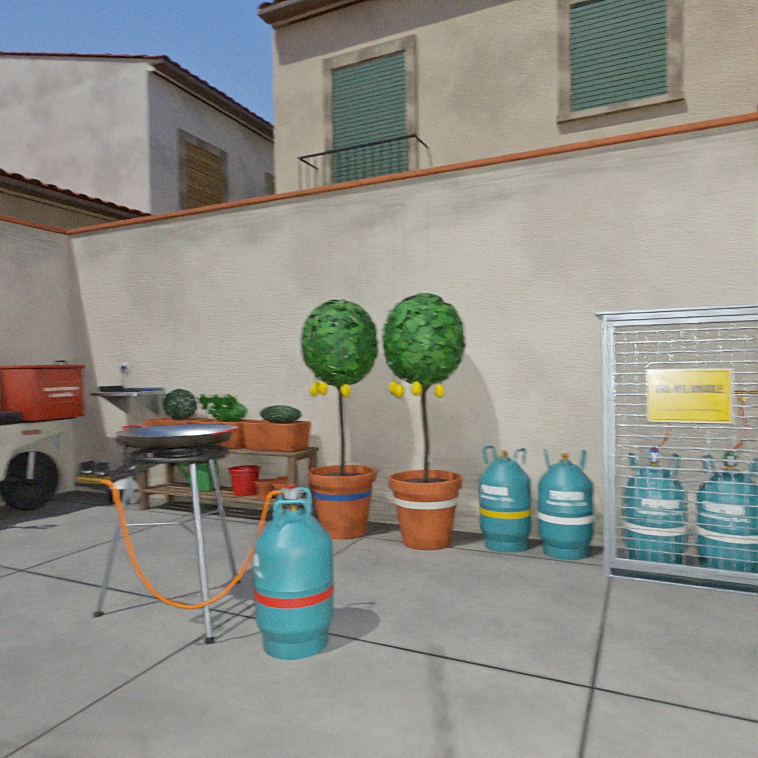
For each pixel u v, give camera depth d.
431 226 3.702
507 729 1.663
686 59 6.136
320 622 2.102
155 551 3.366
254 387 4.322
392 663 2.045
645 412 3.203
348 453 3.999
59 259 5.064
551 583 2.768
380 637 2.244
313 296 4.086
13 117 10.953
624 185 3.219
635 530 2.875
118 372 4.918
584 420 3.340
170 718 1.743
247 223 4.311
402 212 3.784
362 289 3.921
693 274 3.087
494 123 7.012
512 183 3.479
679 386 2.661
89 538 3.654
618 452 3.267
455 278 3.644
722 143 3.016
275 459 4.259
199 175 10.597
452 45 7.208
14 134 10.953
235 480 4.071
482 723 1.693
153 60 9.517
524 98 6.855
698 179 3.066
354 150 7.800
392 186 3.809
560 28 6.621
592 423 3.322
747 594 2.588
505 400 3.530
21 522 4.077
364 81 7.711
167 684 1.933
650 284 3.176
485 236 3.556
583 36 6.556
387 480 3.879
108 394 4.552
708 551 2.632
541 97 6.772
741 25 5.920
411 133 7.420
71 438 5.157
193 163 10.458
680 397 2.660
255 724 1.707
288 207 4.155
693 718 1.699
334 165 7.935
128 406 4.876
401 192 3.783
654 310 2.672
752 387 2.988
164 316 4.682
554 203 3.379
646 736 1.621
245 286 4.334
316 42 8.026
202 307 4.513
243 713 1.762
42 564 3.171
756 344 2.975
